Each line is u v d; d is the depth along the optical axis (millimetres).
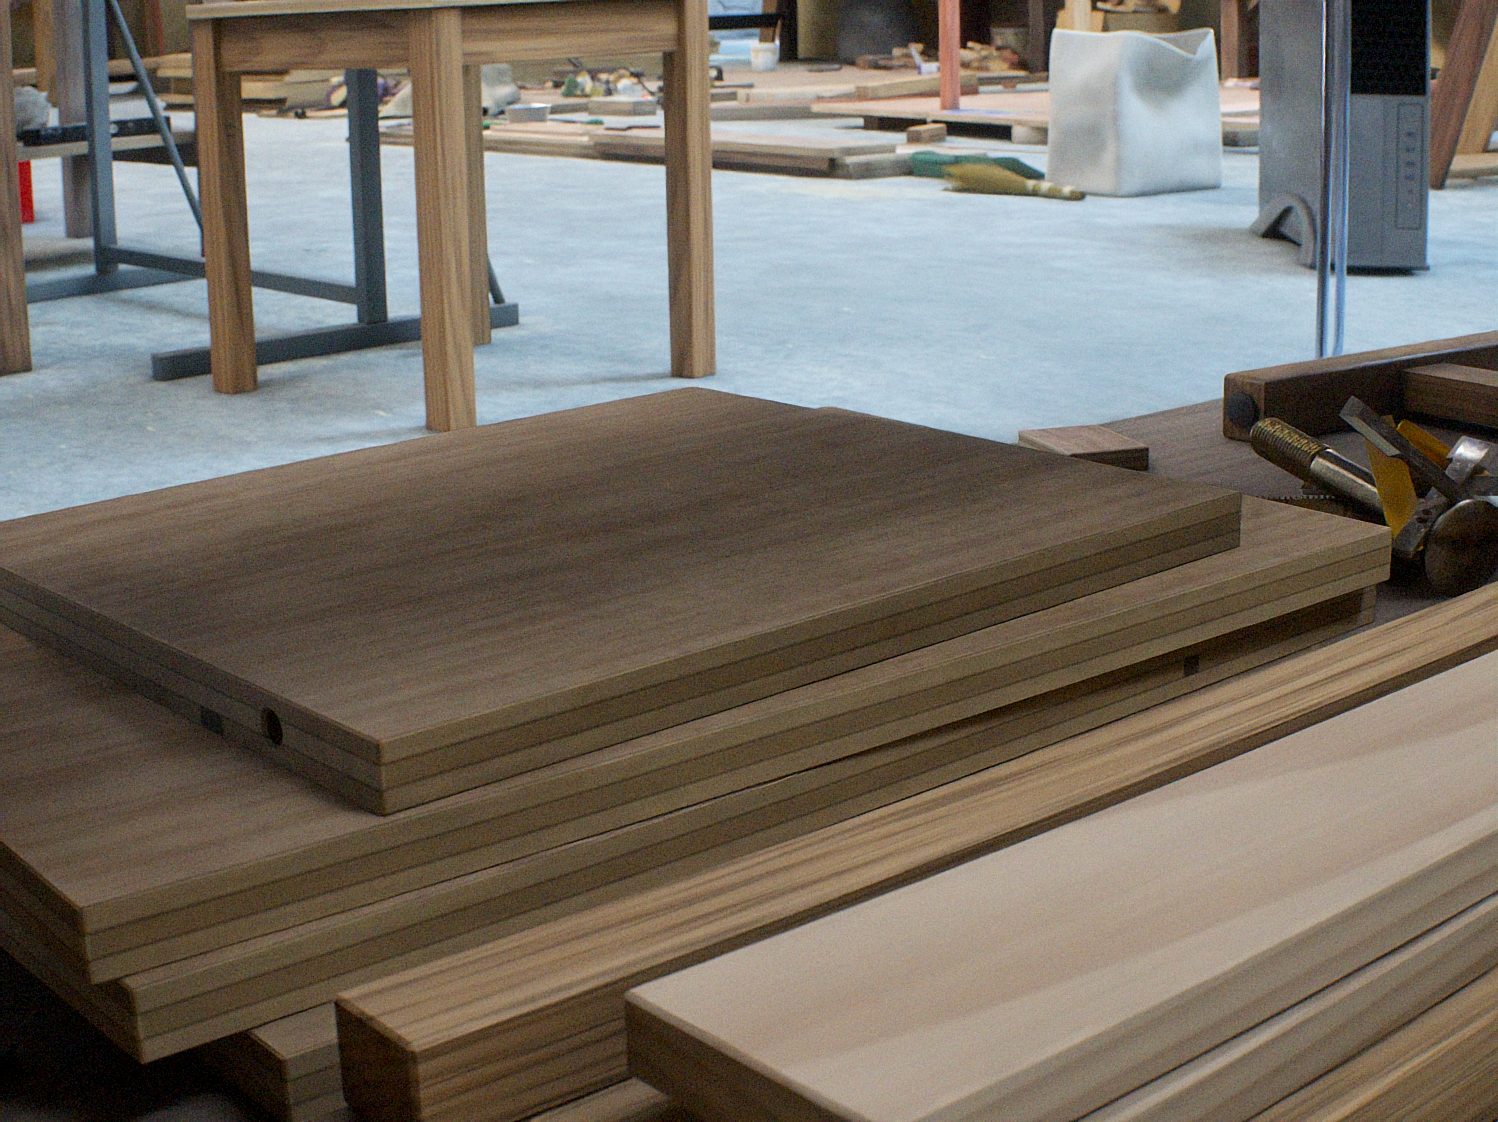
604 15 2287
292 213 4402
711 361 2486
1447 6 8626
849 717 597
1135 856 456
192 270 3098
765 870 482
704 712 575
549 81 8165
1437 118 4493
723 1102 383
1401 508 878
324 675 554
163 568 659
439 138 2136
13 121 2587
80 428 2300
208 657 571
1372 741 518
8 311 2634
